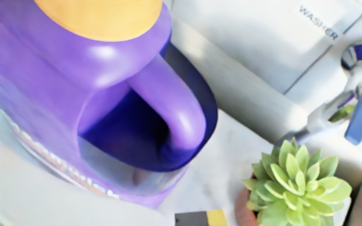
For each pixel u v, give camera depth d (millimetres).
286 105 472
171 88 196
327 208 358
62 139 231
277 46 383
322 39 351
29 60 180
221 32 398
